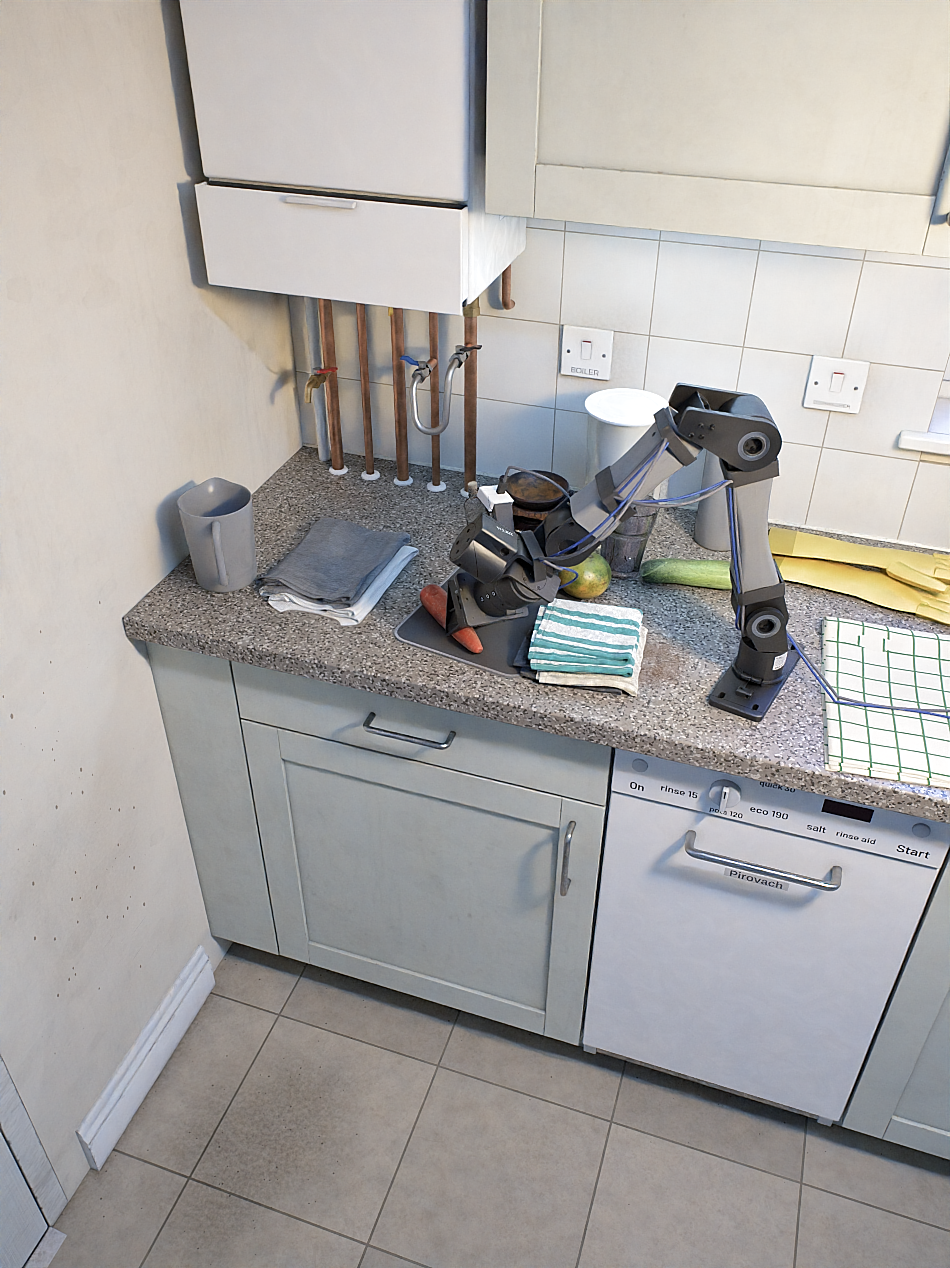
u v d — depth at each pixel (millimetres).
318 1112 1881
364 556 1661
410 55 1295
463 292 1429
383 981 1964
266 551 1720
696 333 1666
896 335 1571
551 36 1212
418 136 1347
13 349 1251
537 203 1316
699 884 1545
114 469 1484
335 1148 1828
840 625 1522
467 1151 1825
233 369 1737
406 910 1827
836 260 1539
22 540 1331
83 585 1468
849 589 1615
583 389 1783
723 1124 1867
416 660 1487
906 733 1359
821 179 1204
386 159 1377
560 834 1581
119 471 1496
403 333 1750
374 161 1384
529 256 1684
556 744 1480
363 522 1798
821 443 1701
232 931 2037
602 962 1721
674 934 1625
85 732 1540
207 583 1614
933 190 1174
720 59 1170
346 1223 1728
